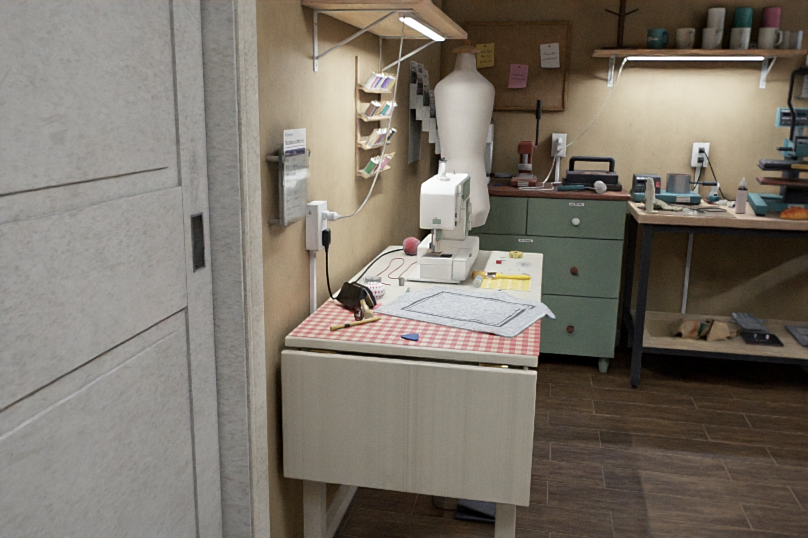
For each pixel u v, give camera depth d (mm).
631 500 2362
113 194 1093
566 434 2829
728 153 3564
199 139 1338
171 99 1244
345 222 2124
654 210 3215
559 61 3625
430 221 2067
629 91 3596
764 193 3476
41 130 922
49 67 930
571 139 3699
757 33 3429
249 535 1532
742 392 3271
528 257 2482
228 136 1354
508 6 3626
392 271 2235
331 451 1613
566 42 3600
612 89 3610
